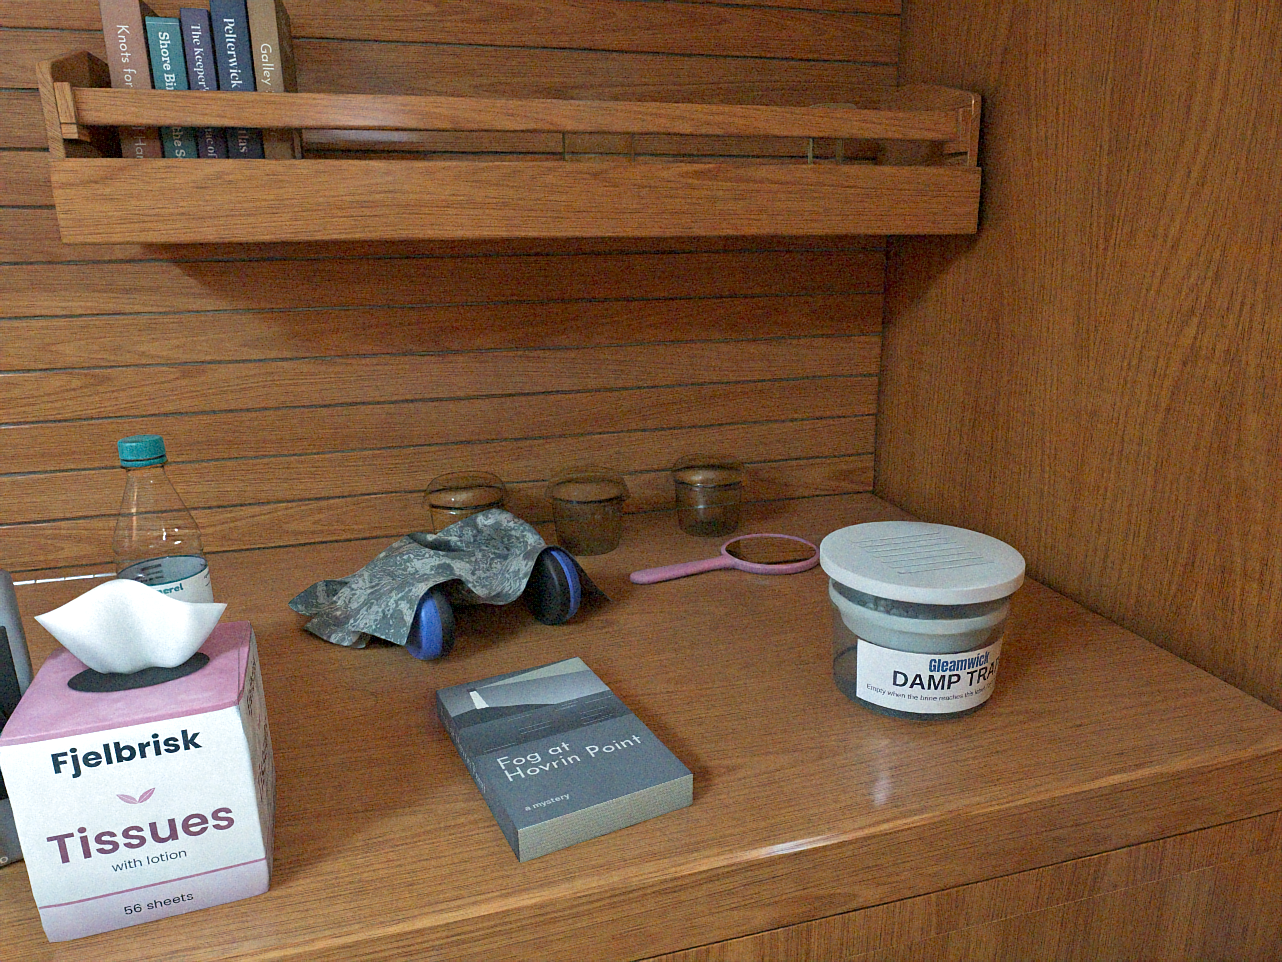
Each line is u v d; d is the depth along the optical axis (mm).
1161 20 733
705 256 1113
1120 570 830
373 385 1045
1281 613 675
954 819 509
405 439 1072
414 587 748
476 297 1051
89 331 950
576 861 522
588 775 565
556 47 1002
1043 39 867
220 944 462
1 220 902
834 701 699
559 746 598
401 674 750
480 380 1078
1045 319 899
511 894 448
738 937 489
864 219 928
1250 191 670
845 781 596
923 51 1061
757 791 586
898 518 1149
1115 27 780
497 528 976
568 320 1087
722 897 478
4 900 494
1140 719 667
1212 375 716
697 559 1011
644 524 1137
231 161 757
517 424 1105
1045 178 881
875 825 497
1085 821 539
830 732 655
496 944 446
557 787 553
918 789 586
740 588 926
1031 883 541
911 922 522
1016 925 547
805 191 902
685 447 1174
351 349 1028
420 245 1018
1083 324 849
